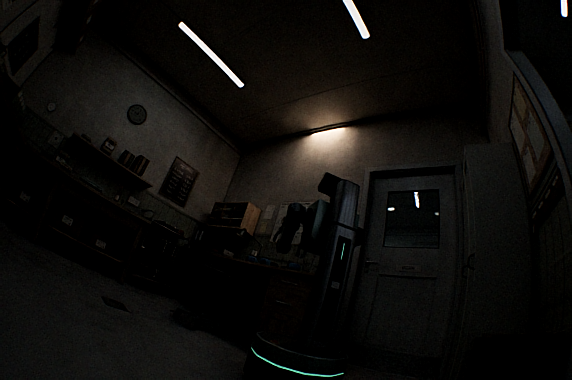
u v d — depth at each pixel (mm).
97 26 2260
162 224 2874
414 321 1620
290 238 1511
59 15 1353
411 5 1410
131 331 1028
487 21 842
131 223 2324
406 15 1526
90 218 2419
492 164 1159
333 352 1021
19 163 1682
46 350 408
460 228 1642
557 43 616
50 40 1577
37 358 340
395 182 2400
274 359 881
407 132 2487
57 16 1331
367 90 2552
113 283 1990
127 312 1328
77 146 2284
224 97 3454
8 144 1544
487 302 857
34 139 1825
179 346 1142
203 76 3135
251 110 3572
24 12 760
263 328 1718
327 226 1234
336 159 3009
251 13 2062
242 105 3520
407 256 1955
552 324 358
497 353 654
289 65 2606
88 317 879
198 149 3752
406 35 1716
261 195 3573
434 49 1692
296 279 1782
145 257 2976
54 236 2024
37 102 1799
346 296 2063
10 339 309
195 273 2993
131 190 2882
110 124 2630
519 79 695
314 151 3335
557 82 920
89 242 2039
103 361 578
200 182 3768
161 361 834
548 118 496
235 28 2288
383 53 2021
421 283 1752
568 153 387
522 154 891
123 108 2762
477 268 996
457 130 2038
